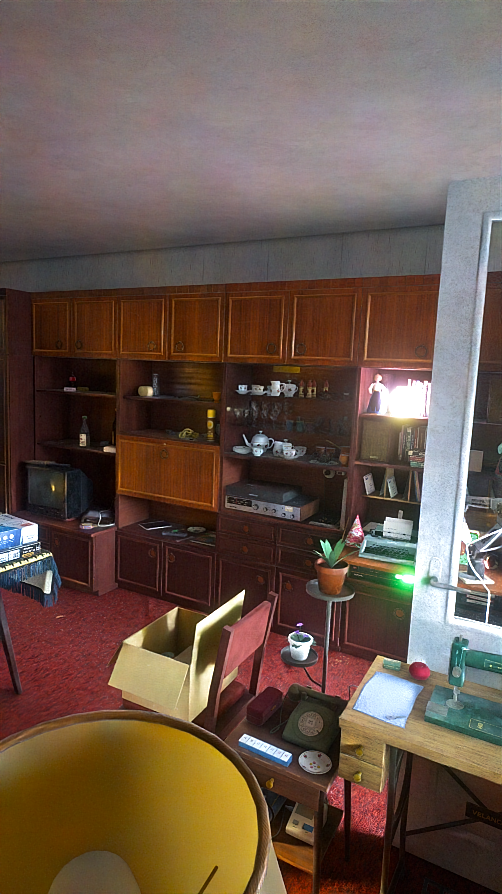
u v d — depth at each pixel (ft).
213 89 5.822
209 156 7.655
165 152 7.580
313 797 5.297
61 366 15.273
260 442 12.236
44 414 14.916
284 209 9.988
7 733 8.249
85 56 5.301
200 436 13.137
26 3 4.554
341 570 6.322
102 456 15.242
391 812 5.037
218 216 10.625
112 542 13.529
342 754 5.036
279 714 6.244
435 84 5.537
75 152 7.717
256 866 0.896
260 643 6.846
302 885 6.001
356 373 10.318
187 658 7.157
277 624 11.562
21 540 8.808
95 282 14.853
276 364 11.098
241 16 4.604
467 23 4.571
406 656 10.287
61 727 1.242
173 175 8.471
